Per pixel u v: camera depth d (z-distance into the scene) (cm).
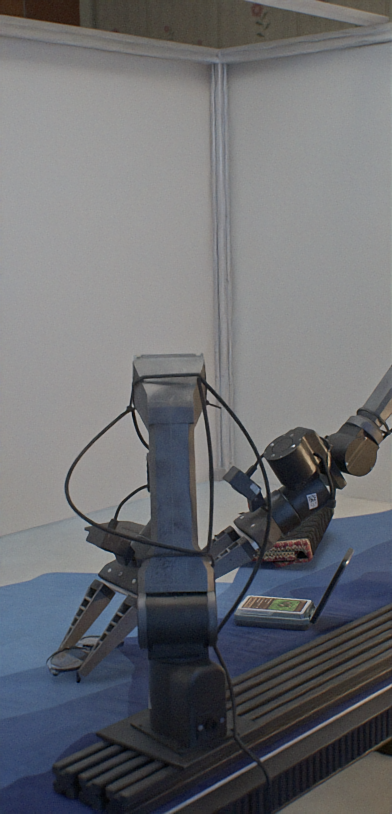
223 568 150.4
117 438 239.3
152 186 240.9
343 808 223.2
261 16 306.1
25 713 137.2
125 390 239.9
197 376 129.4
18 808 114.5
